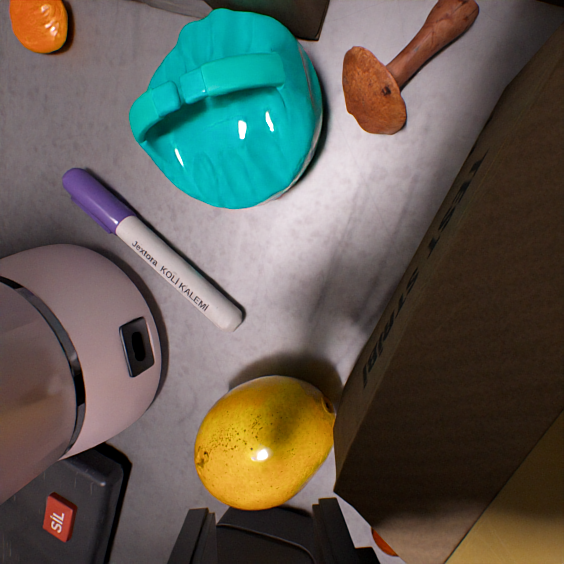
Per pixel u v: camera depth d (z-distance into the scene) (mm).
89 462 254
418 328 99
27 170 245
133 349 219
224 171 159
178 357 237
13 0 208
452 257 92
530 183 84
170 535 270
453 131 164
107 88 214
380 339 134
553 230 84
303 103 140
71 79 221
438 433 103
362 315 193
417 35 146
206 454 176
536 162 83
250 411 171
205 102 150
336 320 198
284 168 157
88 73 216
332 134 180
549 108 80
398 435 108
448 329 96
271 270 204
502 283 89
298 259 198
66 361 179
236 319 205
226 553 204
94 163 227
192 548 87
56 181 240
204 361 231
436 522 108
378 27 165
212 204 174
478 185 93
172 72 163
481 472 101
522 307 89
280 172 159
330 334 201
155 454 260
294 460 163
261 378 191
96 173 228
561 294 86
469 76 158
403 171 173
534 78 90
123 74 209
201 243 215
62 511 255
